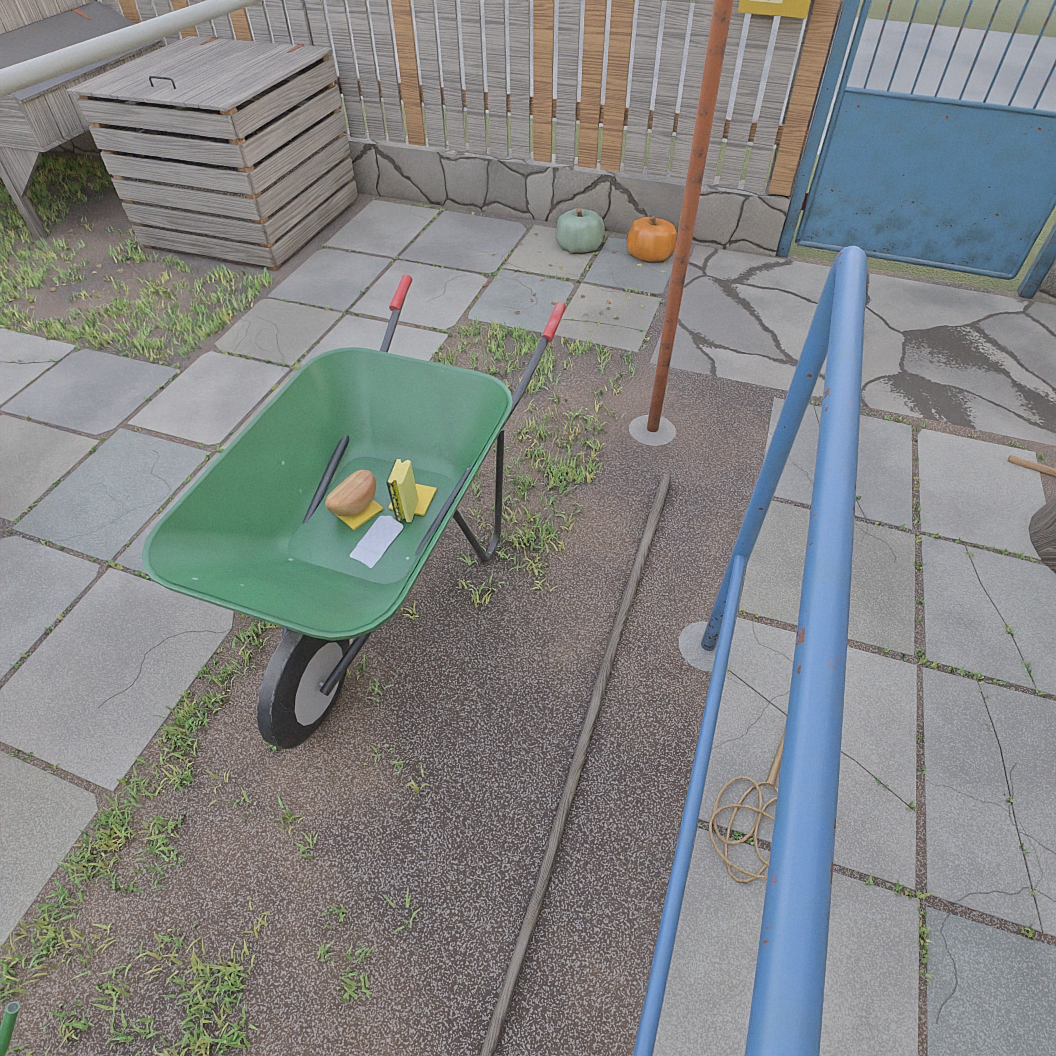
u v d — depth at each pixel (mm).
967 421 2563
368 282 3238
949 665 1893
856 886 1532
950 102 2717
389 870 1566
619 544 2189
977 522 2233
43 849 1594
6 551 2187
